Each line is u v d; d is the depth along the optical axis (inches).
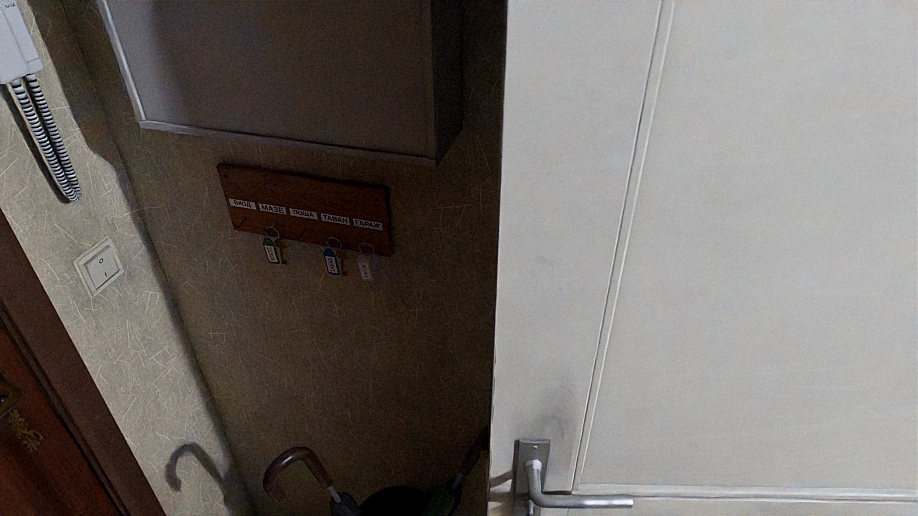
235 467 63.61
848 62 19.27
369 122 29.59
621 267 23.90
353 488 59.75
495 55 30.55
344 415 52.85
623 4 17.86
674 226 23.14
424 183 36.30
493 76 31.22
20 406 38.02
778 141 20.95
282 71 29.31
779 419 29.75
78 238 39.98
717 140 20.98
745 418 29.77
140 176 42.81
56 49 36.25
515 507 33.62
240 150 38.84
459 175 35.27
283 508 66.62
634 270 24.45
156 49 30.65
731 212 22.71
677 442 31.02
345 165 37.18
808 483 32.87
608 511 34.01
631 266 24.34
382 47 27.14
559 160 20.97
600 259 23.48
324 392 51.70
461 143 34.01
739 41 18.96
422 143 29.43
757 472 32.39
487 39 30.20
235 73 30.14
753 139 20.92
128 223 43.93
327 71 28.62
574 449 30.68
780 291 24.92
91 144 39.75
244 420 58.12
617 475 32.85
